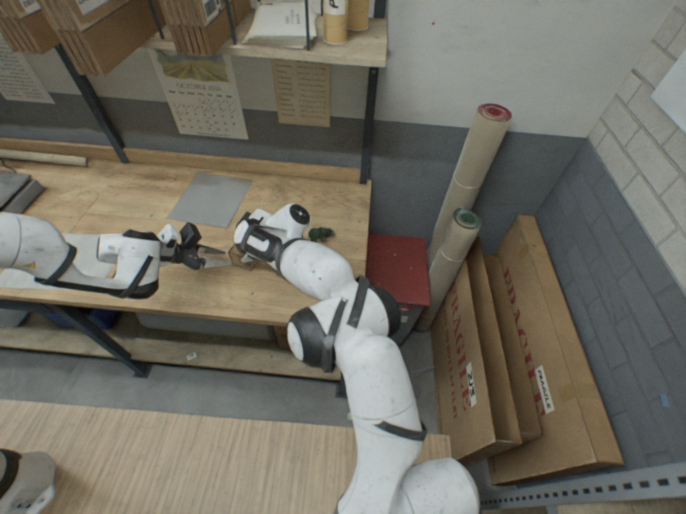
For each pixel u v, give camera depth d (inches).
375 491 20.49
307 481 34.24
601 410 41.53
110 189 57.53
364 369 20.61
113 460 34.64
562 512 28.54
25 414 36.92
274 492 33.56
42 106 56.05
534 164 56.77
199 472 34.32
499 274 65.17
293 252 28.25
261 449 35.81
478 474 64.20
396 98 50.00
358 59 33.63
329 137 56.05
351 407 21.63
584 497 25.45
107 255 34.94
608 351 43.88
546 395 48.46
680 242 35.50
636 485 21.17
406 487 21.95
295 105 52.09
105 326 69.64
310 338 22.02
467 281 59.15
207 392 71.28
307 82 49.18
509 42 43.14
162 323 63.57
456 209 55.35
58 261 27.83
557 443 45.09
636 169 42.10
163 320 62.79
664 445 35.19
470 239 54.90
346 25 34.49
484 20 41.53
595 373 45.80
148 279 34.46
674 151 37.16
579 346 46.69
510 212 65.55
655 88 40.40
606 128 48.04
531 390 50.43
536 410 48.70
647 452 37.04
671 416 34.73
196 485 33.64
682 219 35.51
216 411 69.07
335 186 60.50
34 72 51.49
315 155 59.06
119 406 68.88
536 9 40.23
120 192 57.18
